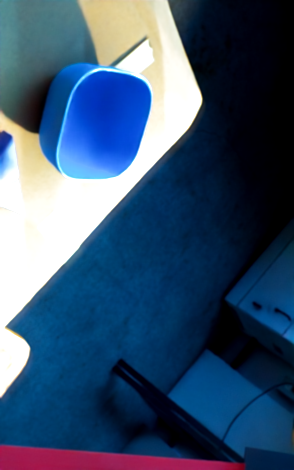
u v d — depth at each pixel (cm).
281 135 261.6
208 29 203.4
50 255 64.4
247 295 279.3
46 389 224.8
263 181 267.3
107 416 260.9
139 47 60.6
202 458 280.7
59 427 240.4
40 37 52.6
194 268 258.8
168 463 9.9
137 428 282.7
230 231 266.0
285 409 275.7
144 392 237.8
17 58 51.9
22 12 50.4
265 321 269.7
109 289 225.5
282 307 270.8
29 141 56.4
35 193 59.5
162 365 274.3
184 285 259.0
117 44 58.7
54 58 54.5
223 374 288.0
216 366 290.3
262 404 278.6
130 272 229.8
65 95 51.7
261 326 274.2
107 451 273.0
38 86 54.6
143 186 214.3
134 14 58.6
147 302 245.6
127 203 212.3
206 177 237.4
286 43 236.4
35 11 51.2
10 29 50.4
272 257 285.9
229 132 235.3
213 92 218.8
